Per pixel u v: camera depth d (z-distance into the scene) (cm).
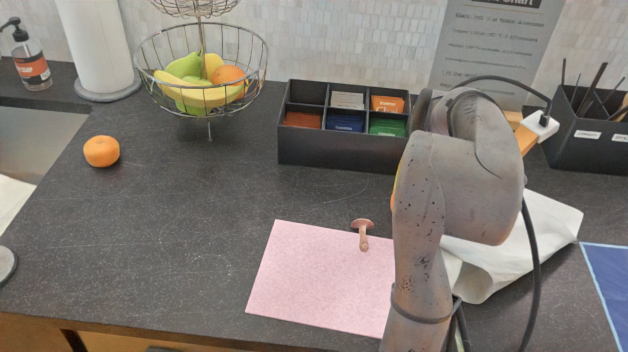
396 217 31.3
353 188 91.0
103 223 81.6
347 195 89.5
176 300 71.6
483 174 29.3
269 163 94.9
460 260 73.5
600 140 92.0
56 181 88.3
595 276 78.7
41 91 108.6
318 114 93.9
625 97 95.4
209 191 88.4
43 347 79.9
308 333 68.9
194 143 98.1
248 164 94.3
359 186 91.4
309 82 100.3
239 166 93.8
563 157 95.6
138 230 80.9
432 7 101.1
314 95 102.3
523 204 37.1
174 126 101.8
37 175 121.5
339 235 82.1
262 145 98.8
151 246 78.6
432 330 34.6
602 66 95.5
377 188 91.3
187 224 82.4
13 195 116.0
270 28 107.8
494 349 68.5
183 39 111.6
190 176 91.0
